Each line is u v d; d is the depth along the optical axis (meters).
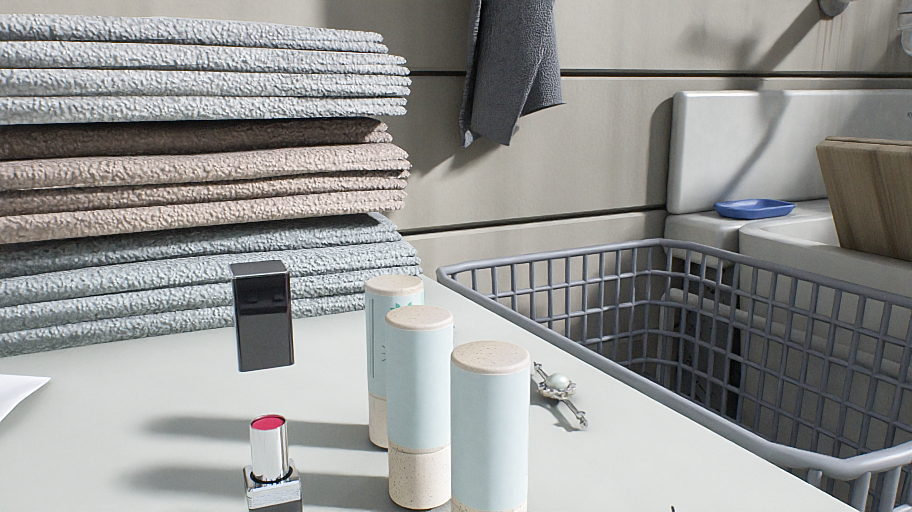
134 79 0.373
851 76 0.975
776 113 0.870
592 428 0.297
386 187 0.458
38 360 0.371
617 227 0.821
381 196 0.456
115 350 0.385
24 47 0.350
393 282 0.272
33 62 0.352
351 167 0.441
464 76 0.699
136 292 0.399
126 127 0.404
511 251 0.761
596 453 0.277
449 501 0.245
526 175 0.751
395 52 0.659
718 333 0.839
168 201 0.402
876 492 0.575
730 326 0.697
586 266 0.719
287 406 0.318
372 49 0.449
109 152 0.392
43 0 0.528
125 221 0.390
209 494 0.250
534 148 0.749
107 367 0.362
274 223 0.449
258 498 0.195
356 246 0.459
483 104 0.654
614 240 0.823
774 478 0.259
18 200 0.368
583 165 0.782
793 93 0.878
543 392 0.319
